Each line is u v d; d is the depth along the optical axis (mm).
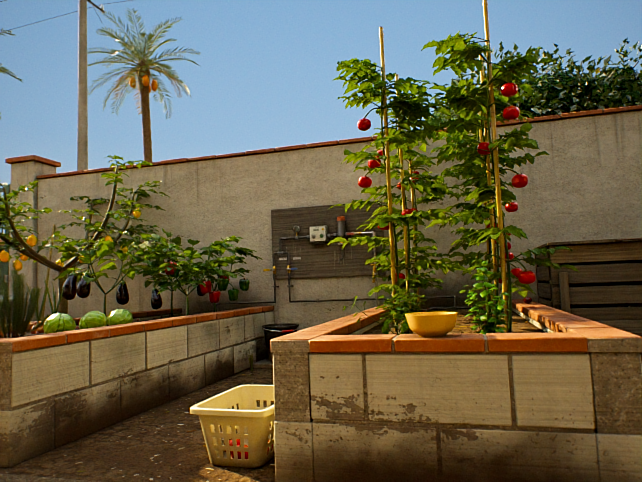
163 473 1673
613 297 2949
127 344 2441
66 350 2071
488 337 1387
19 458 1828
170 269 3200
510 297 2104
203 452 1872
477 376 1381
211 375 3210
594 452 1292
